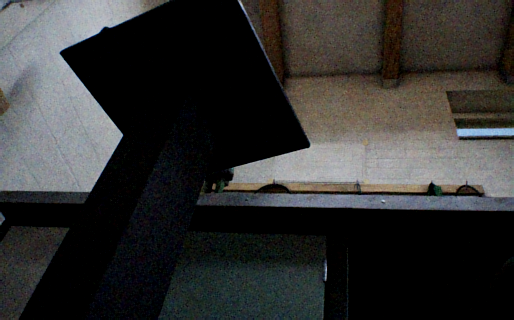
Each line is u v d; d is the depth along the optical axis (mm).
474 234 933
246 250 966
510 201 923
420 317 1188
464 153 2051
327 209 983
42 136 1404
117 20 1858
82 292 473
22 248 1063
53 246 1054
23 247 1065
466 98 2427
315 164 2130
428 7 2350
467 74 2501
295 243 962
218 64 763
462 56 2491
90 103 1663
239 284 906
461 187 1866
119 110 862
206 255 972
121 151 677
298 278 898
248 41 728
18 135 1302
